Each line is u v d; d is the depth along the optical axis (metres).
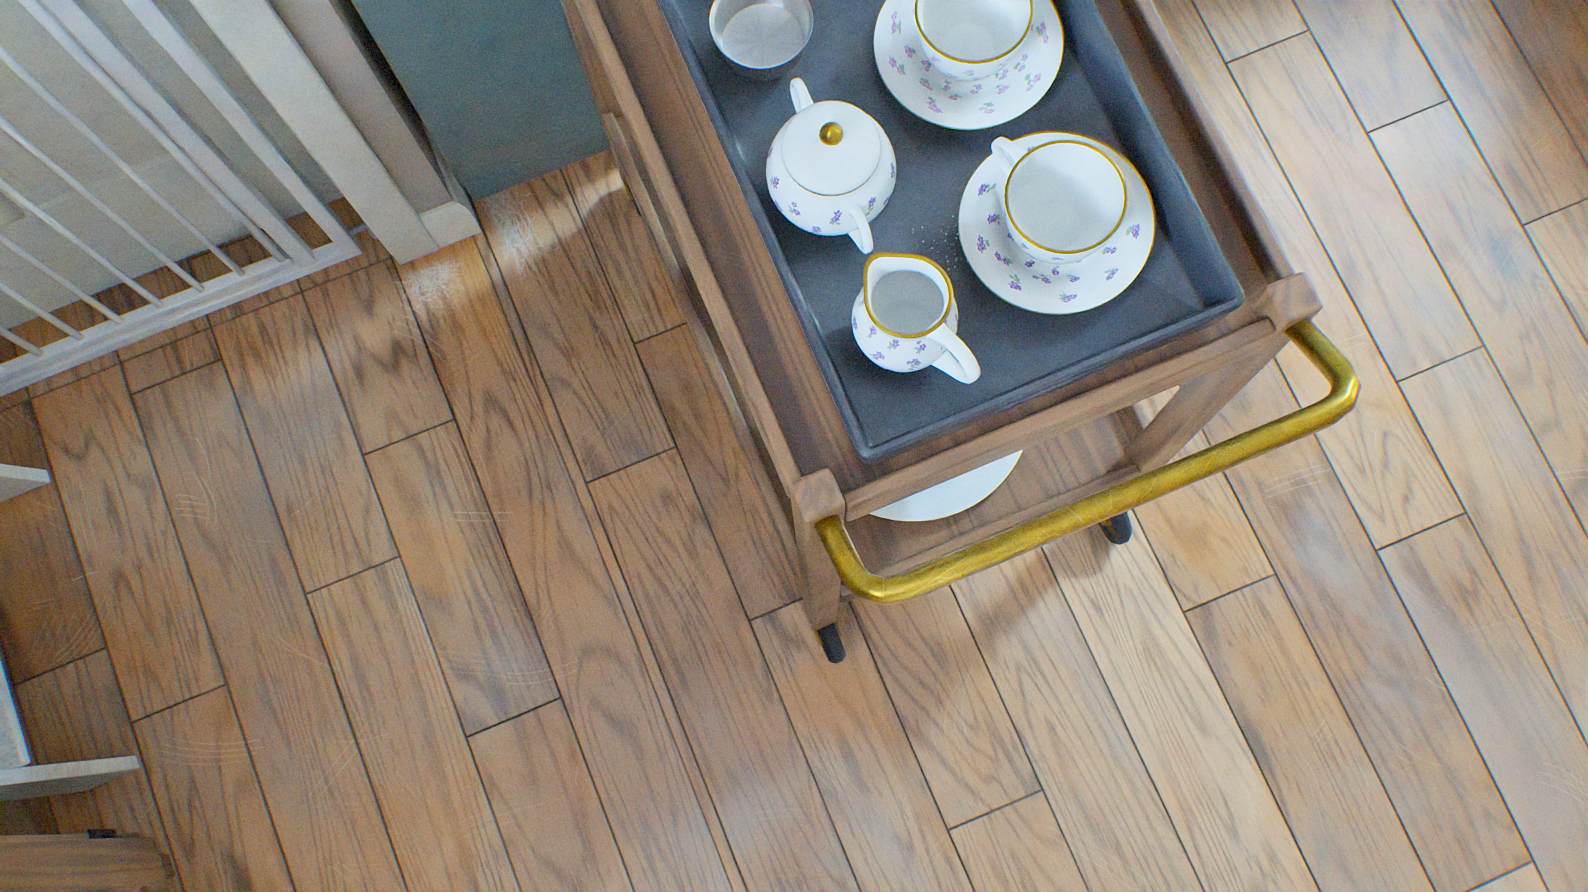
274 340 1.909
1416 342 1.867
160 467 1.875
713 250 1.132
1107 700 1.779
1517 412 1.843
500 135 1.790
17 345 1.917
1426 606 1.794
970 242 1.097
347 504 1.858
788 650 1.803
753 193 1.083
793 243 1.123
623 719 1.790
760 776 1.771
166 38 1.380
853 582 1.014
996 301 1.108
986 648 1.797
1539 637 1.782
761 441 1.583
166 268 1.934
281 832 1.772
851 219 1.070
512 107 1.741
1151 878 1.733
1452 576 1.801
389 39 1.524
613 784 1.773
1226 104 1.944
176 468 1.875
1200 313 1.053
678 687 1.796
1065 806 1.754
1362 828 1.739
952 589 1.814
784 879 1.744
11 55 1.329
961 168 1.132
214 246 1.783
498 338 1.901
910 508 1.544
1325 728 1.765
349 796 1.779
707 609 1.816
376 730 1.796
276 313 1.917
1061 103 1.142
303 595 1.835
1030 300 1.086
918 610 1.809
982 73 1.097
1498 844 1.731
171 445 1.881
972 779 1.763
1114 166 1.057
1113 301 1.106
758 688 1.794
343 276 1.926
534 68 1.682
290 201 1.897
